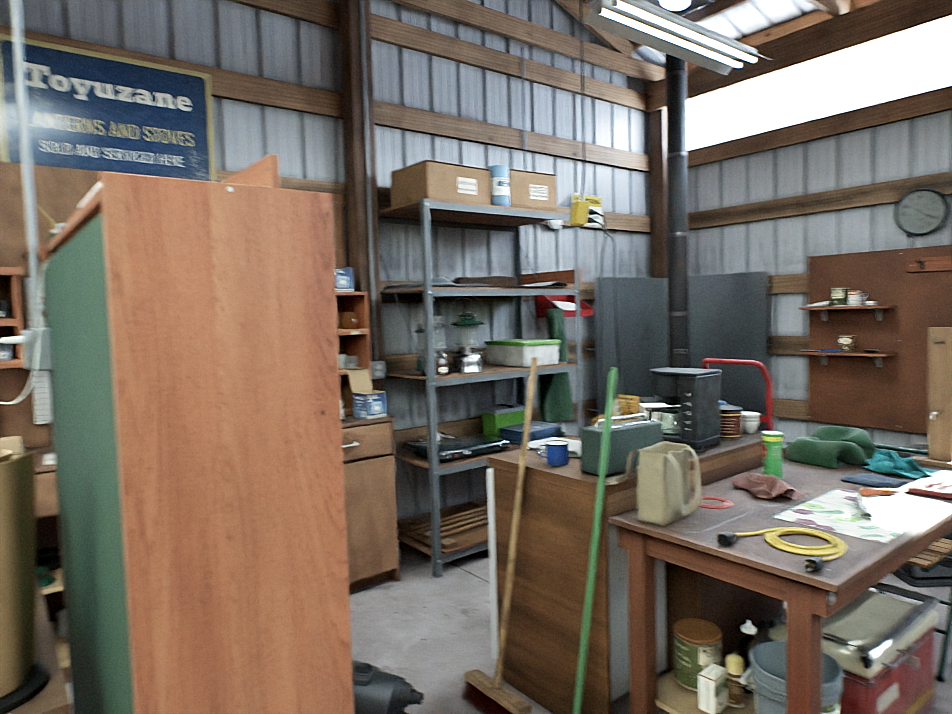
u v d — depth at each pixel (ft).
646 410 9.669
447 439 13.106
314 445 3.435
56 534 9.819
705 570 6.156
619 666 7.811
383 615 10.385
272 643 3.323
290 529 3.366
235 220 3.148
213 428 3.112
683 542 6.127
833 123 14.986
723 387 17.071
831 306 14.917
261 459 3.261
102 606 3.637
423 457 12.591
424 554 12.958
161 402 2.966
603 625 6.998
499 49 15.108
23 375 9.497
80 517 4.232
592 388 17.441
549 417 14.848
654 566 6.803
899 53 13.970
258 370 3.239
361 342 12.106
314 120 12.341
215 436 3.118
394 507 11.535
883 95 14.254
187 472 3.044
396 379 13.628
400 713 6.765
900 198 14.007
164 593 2.997
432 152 14.089
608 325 16.845
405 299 13.542
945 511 6.705
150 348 2.931
